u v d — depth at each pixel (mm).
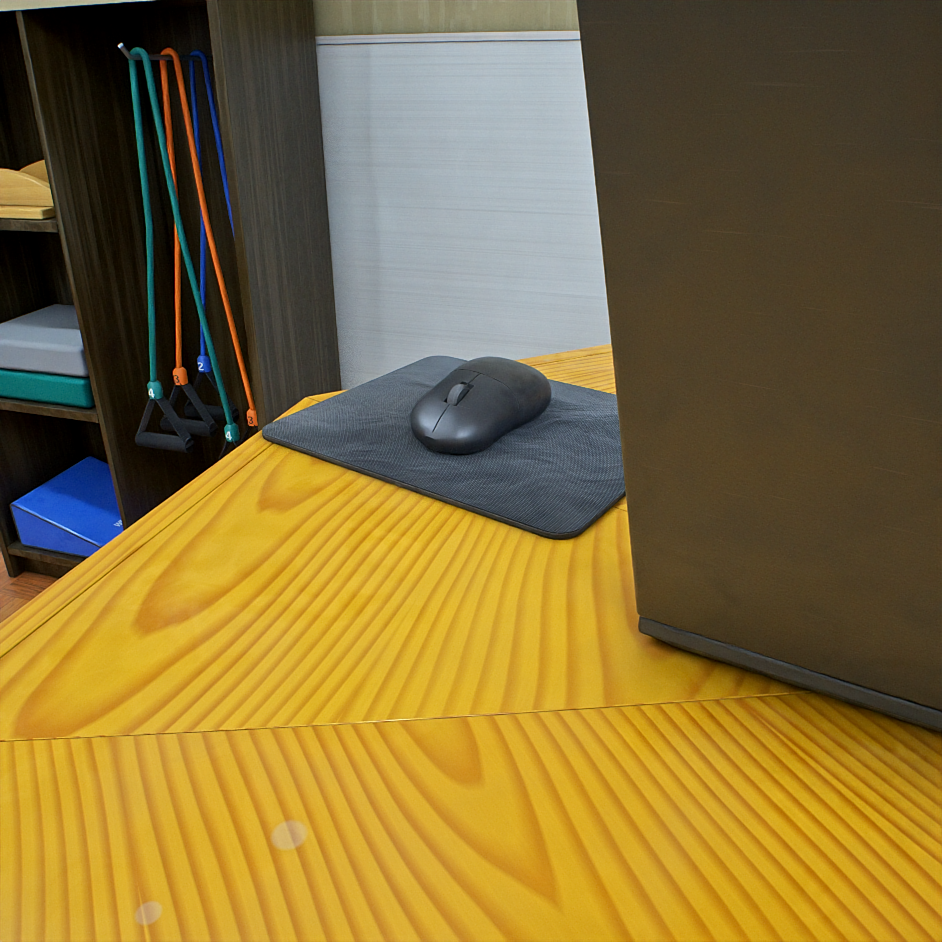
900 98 145
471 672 314
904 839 242
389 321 1528
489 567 381
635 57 164
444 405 481
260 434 520
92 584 369
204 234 1446
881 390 191
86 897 226
